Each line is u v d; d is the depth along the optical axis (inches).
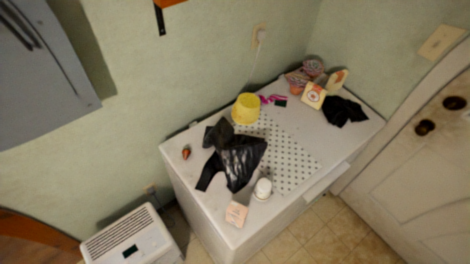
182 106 43.53
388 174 55.76
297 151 42.12
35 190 35.69
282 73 57.54
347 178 65.91
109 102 33.66
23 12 18.87
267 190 34.99
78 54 26.77
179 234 65.87
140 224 45.61
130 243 43.67
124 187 49.29
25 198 35.64
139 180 50.91
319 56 55.06
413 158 49.40
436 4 35.24
